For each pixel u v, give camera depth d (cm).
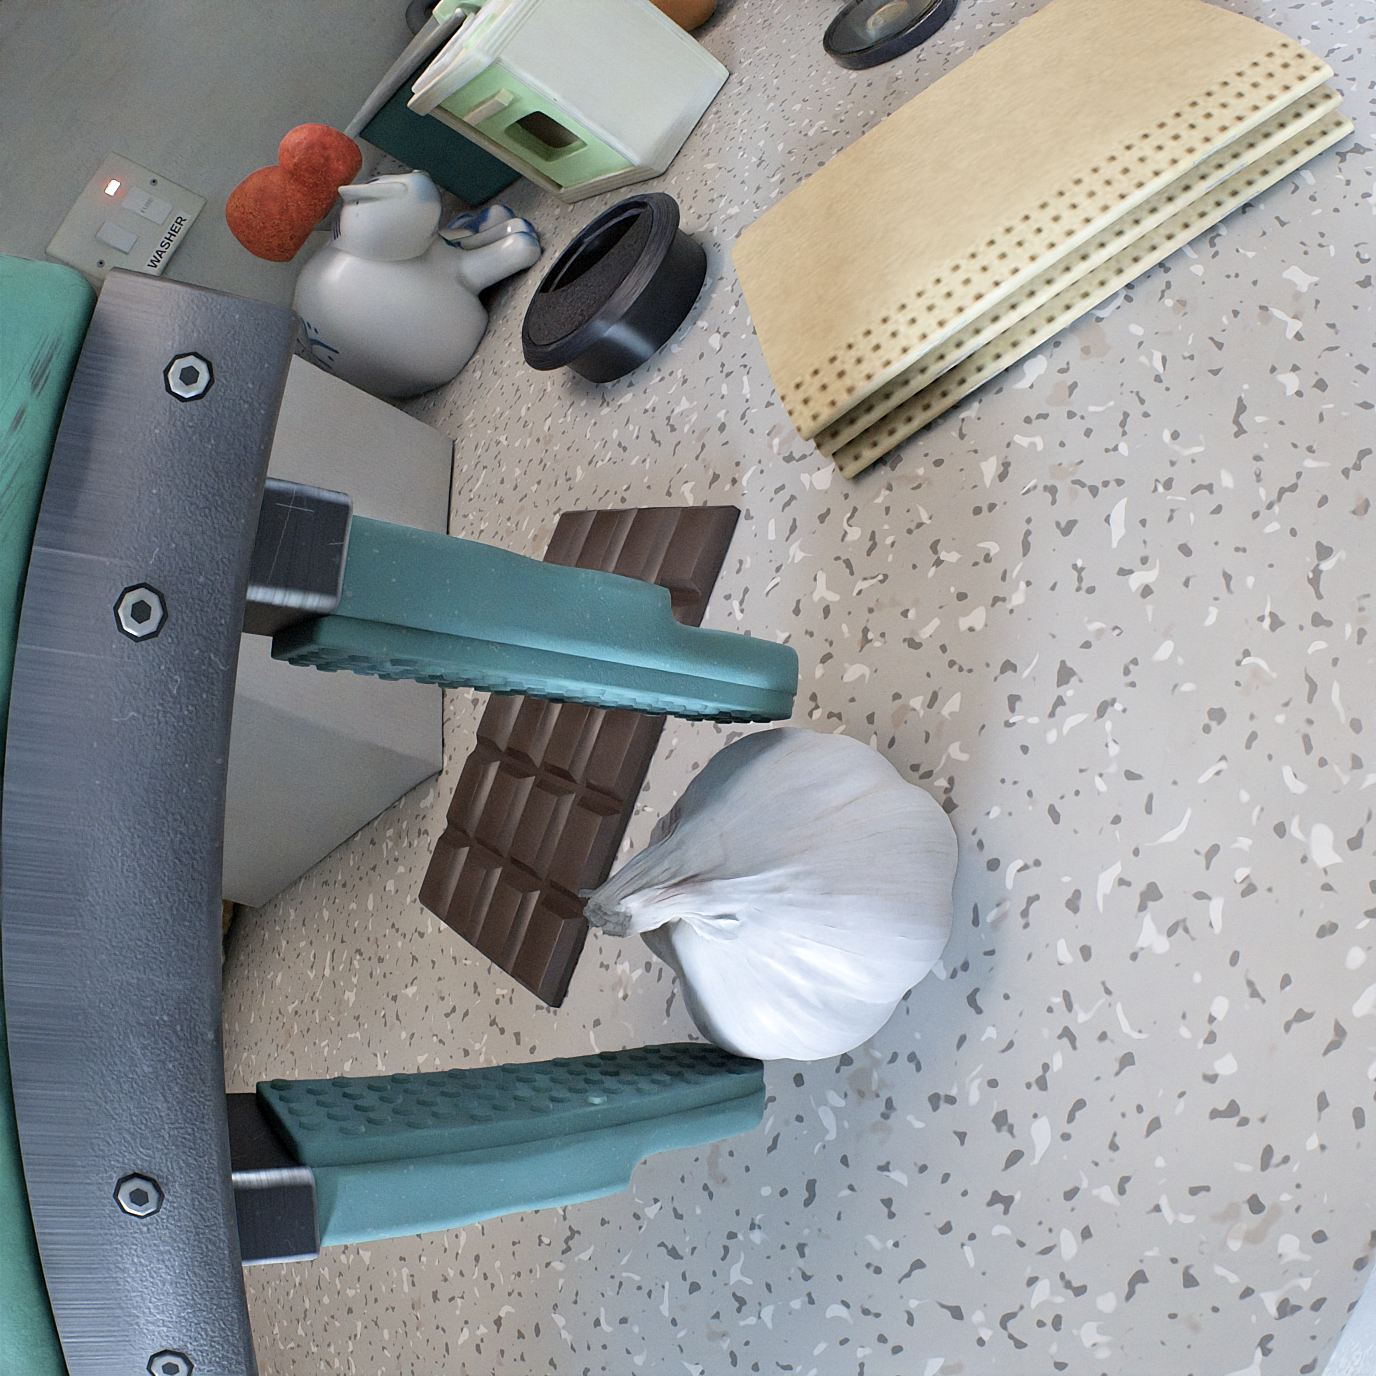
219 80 46.6
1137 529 12.6
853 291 16.6
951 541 15.4
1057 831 12.2
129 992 5.9
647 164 29.9
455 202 54.3
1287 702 10.0
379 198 31.4
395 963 24.5
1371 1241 6.4
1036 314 14.7
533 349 26.2
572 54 26.5
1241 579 11.0
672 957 12.0
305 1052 27.3
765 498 19.6
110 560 6.0
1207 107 11.0
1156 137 11.8
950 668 14.6
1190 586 11.6
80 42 38.8
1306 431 10.6
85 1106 5.5
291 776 25.4
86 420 5.8
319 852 30.0
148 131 44.3
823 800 11.4
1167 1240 8.4
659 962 17.2
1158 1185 8.9
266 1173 7.5
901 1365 10.2
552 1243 16.3
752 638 12.4
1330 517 10.0
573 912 19.1
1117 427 13.4
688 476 22.0
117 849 5.9
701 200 27.3
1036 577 13.9
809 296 17.8
